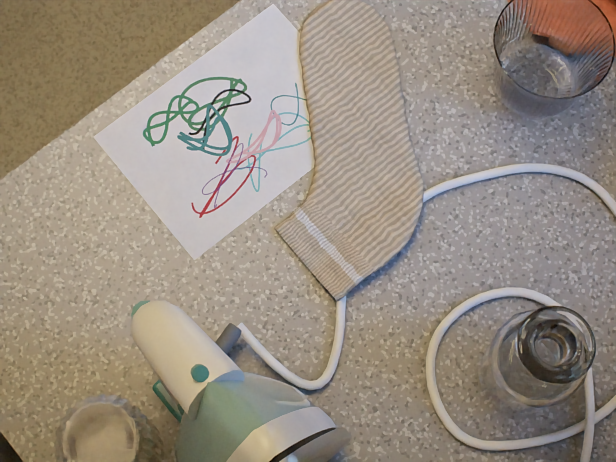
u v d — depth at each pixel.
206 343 0.710
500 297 0.936
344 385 0.915
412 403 0.912
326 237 0.943
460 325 0.929
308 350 0.922
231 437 0.661
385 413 0.910
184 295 0.933
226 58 0.989
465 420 0.909
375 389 0.915
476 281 0.939
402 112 0.973
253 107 0.977
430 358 0.915
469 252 0.946
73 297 0.932
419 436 0.905
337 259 0.935
